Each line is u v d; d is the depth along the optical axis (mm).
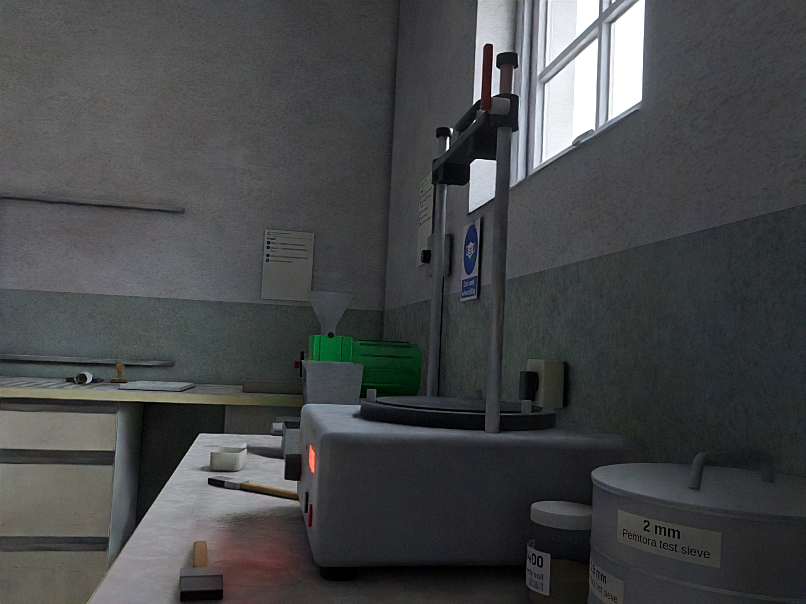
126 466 2678
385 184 3245
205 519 963
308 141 3190
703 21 919
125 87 3056
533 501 768
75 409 2416
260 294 3119
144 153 3057
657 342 980
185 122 3095
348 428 773
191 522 943
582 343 1209
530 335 1445
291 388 2683
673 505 476
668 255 966
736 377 814
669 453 936
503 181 808
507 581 763
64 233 2983
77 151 3007
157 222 3054
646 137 1042
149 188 3054
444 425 820
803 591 445
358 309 3195
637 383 1026
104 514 2421
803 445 708
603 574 526
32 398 2411
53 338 2955
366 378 2174
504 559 760
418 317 2492
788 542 447
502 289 802
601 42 1539
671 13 995
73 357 2928
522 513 765
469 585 744
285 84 3183
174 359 3040
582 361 1205
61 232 2981
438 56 2427
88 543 2421
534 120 1895
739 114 837
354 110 3235
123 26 3066
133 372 3007
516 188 1579
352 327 3187
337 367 1515
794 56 753
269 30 3181
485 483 759
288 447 1493
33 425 2393
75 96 3017
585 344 1198
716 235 866
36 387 2418
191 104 3103
